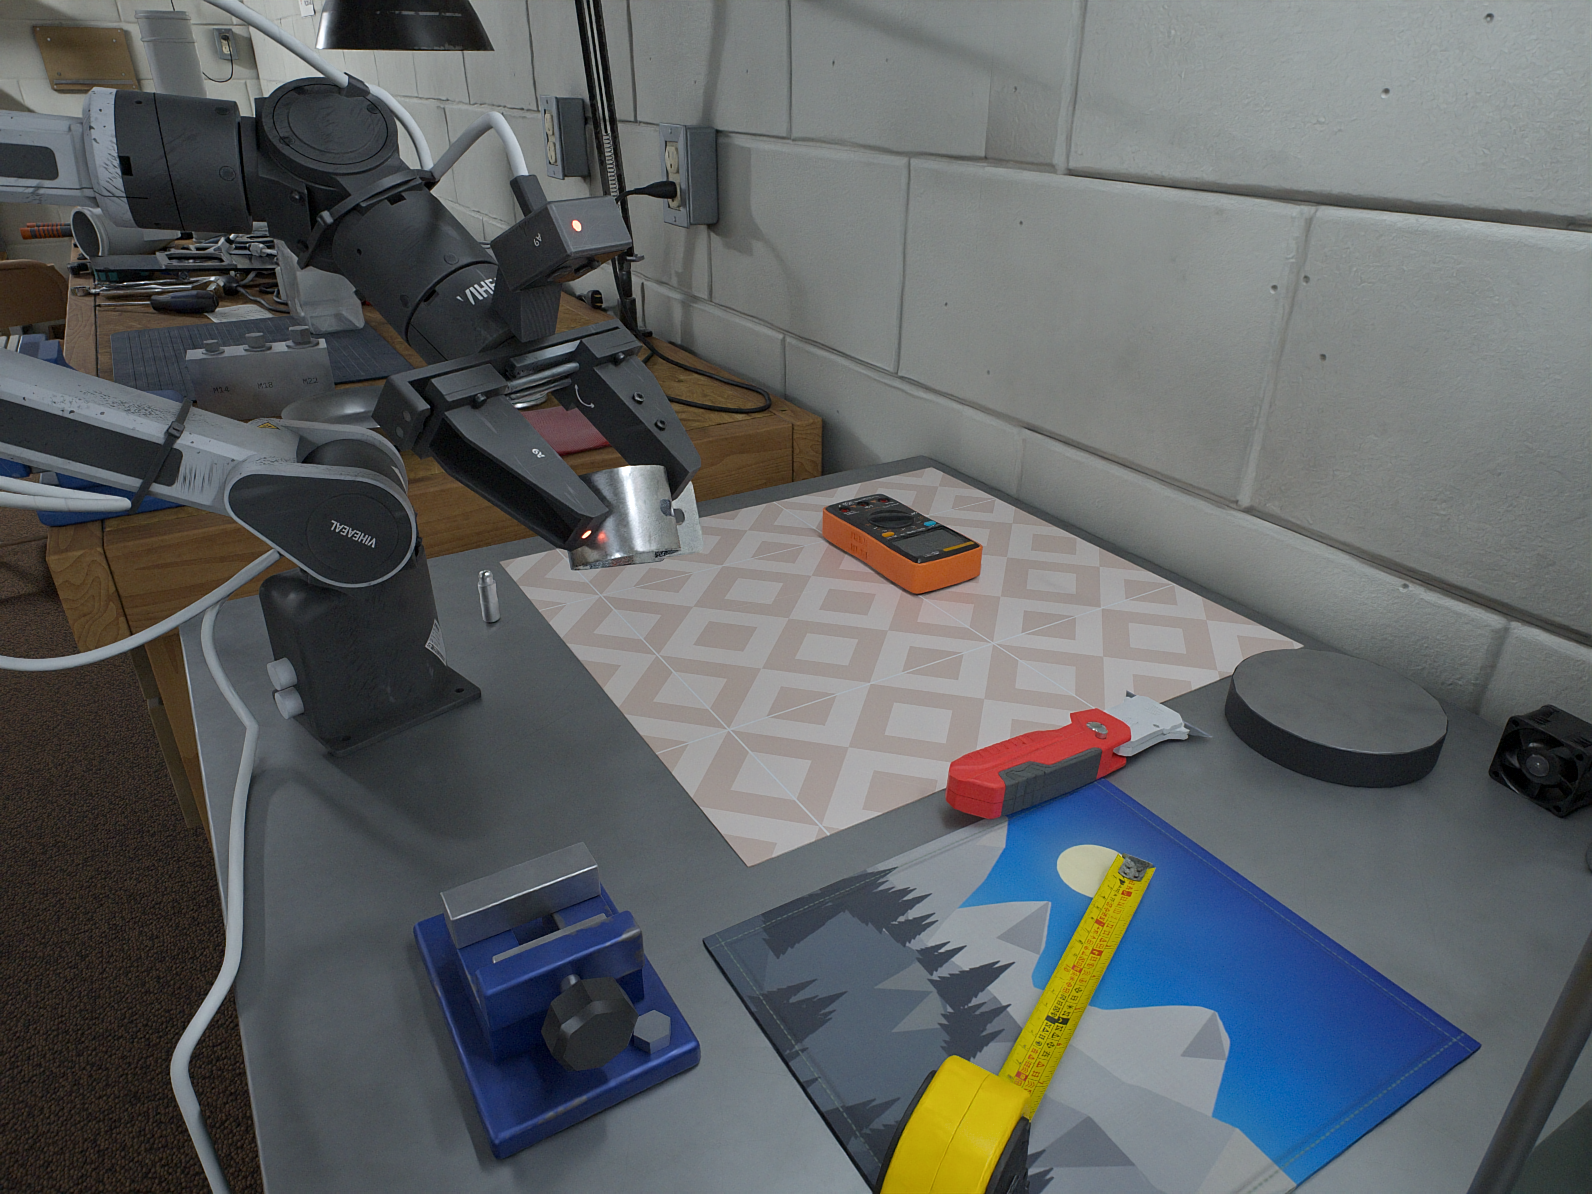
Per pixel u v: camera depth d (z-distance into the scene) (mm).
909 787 548
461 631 700
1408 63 568
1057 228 810
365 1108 381
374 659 583
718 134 1235
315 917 465
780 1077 392
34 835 1879
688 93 1269
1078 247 796
